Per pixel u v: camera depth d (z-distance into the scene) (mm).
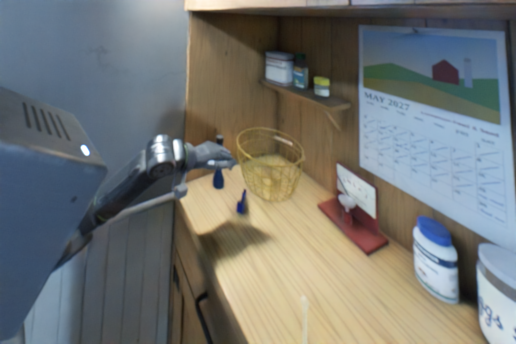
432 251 475
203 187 740
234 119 868
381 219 616
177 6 801
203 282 556
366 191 613
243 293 459
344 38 742
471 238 475
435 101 533
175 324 679
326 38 798
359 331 410
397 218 586
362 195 621
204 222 614
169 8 786
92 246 639
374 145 636
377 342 397
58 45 623
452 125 506
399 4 248
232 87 871
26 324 562
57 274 597
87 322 624
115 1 701
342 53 744
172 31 787
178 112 783
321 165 780
